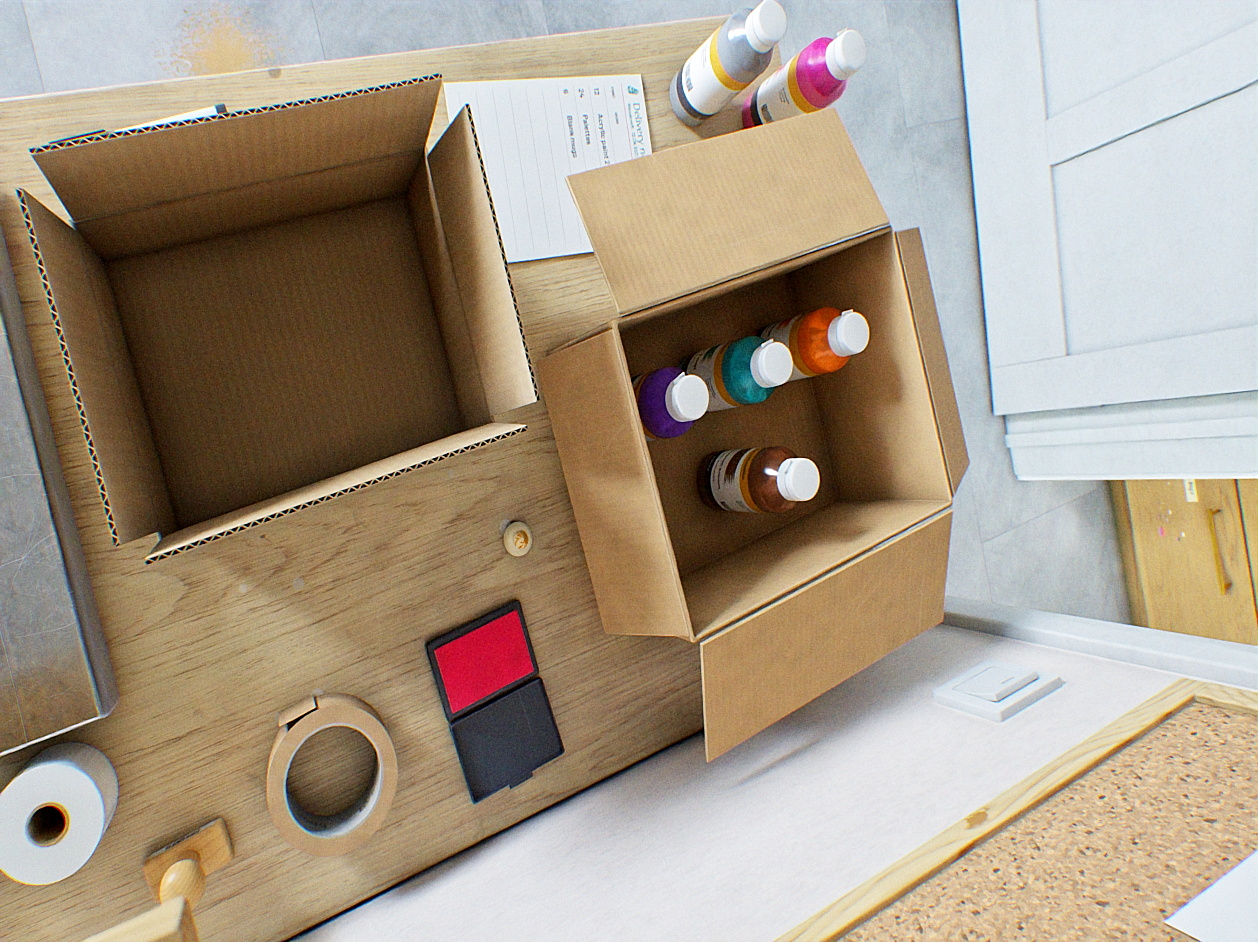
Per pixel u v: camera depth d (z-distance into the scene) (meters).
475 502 0.794
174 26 1.482
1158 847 0.500
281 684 0.723
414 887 0.752
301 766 0.728
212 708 0.702
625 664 0.852
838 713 0.840
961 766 0.684
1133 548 2.388
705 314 0.890
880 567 0.763
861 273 0.823
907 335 0.789
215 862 0.685
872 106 2.100
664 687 0.869
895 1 2.137
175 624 0.692
